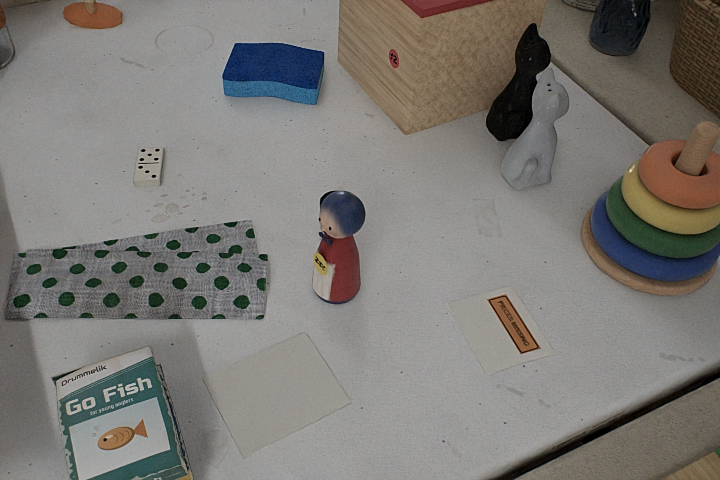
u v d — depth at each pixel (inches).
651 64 32.41
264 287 21.88
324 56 31.43
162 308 21.22
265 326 21.12
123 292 21.42
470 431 19.09
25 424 18.55
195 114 28.04
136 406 17.36
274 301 21.79
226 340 20.70
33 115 27.43
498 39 26.73
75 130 26.95
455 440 18.89
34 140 26.42
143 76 29.62
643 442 19.15
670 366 20.92
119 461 16.38
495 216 24.93
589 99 30.22
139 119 27.62
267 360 20.21
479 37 26.13
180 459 16.59
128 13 33.03
